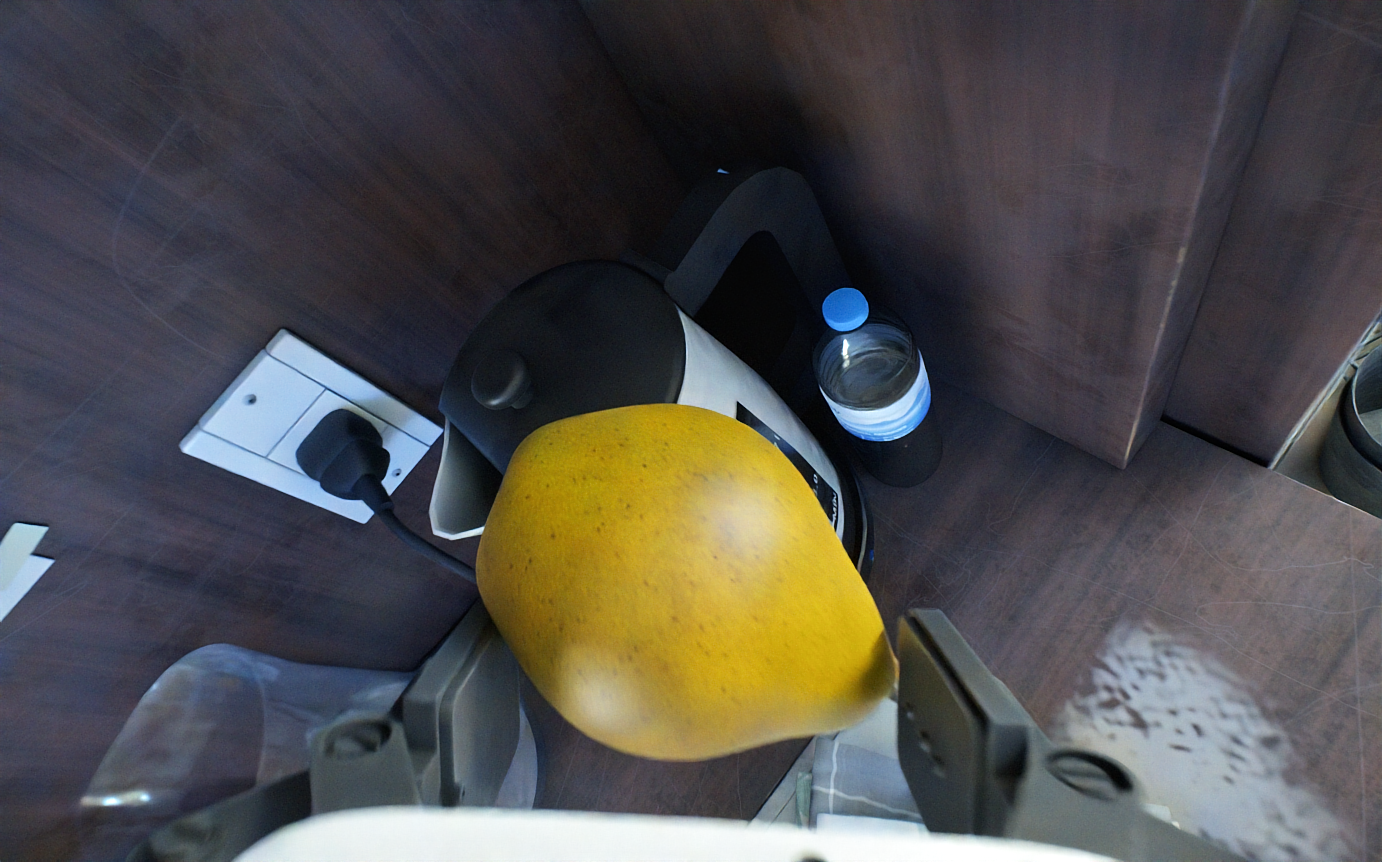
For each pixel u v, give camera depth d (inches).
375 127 12.83
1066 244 10.36
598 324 10.89
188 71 10.68
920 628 5.04
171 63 10.50
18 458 11.53
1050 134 8.86
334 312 13.92
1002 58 8.40
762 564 4.46
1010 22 7.92
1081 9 7.23
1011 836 3.13
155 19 10.16
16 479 11.65
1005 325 13.43
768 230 12.49
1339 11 7.19
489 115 14.16
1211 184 8.24
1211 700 12.86
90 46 9.84
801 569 4.64
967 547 15.77
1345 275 9.61
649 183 17.79
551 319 11.38
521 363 10.25
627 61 15.02
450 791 4.18
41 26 9.43
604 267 11.64
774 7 10.41
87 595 13.28
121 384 12.03
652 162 17.54
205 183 11.49
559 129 15.37
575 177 16.22
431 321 15.46
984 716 3.92
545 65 14.46
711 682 4.28
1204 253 9.89
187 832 3.44
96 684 14.21
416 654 20.16
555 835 2.78
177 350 12.36
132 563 13.56
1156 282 9.74
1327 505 13.40
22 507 11.89
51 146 10.05
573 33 14.55
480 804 4.68
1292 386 12.02
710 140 15.44
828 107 11.54
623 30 14.03
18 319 10.70
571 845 2.72
